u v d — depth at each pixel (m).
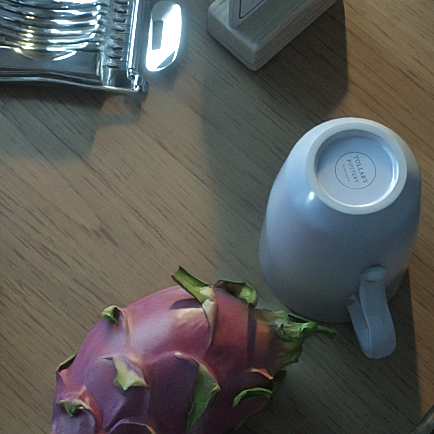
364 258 0.521
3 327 0.583
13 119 0.625
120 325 0.513
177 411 0.499
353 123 0.517
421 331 0.584
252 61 0.625
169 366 0.500
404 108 0.630
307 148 0.514
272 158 0.618
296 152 0.519
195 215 0.606
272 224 0.544
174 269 0.595
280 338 0.527
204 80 0.635
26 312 0.586
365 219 0.503
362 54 0.641
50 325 0.584
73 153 0.618
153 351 0.502
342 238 0.508
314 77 0.636
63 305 0.588
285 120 0.626
